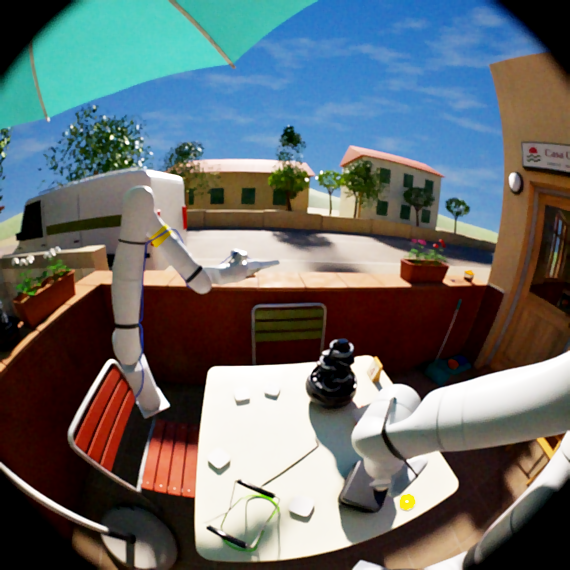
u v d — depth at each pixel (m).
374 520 0.284
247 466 0.478
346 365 0.668
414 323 1.669
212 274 0.720
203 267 0.698
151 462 0.581
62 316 0.771
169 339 1.419
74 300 0.909
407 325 1.662
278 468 0.480
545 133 0.576
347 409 0.710
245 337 1.483
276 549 0.221
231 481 0.420
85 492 0.391
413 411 0.195
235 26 0.359
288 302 1.430
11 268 1.125
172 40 0.382
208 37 0.416
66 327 0.809
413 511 0.276
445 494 0.289
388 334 1.660
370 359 0.993
